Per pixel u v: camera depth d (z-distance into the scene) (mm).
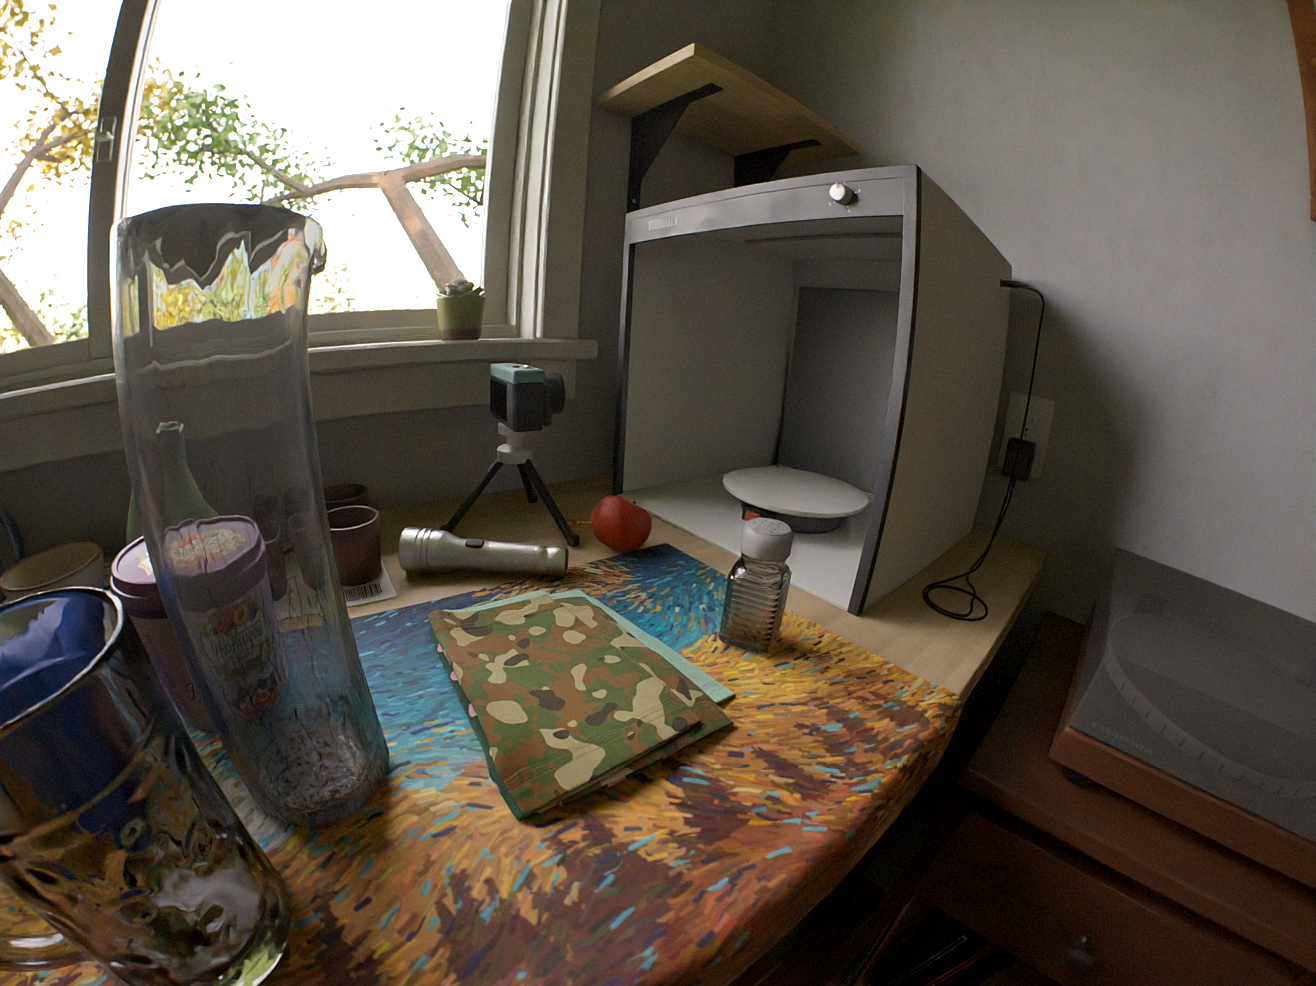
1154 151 319
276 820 176
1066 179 435
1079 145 401
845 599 444
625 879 184
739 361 798
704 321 729
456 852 188
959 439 485
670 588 465
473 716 270
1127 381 439
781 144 697
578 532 585
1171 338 375
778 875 182
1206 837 168
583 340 682
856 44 615
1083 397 497
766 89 518
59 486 330
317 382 508
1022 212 505
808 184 383
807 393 837
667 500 700
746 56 727
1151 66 271
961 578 493
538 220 625
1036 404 555
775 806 227
